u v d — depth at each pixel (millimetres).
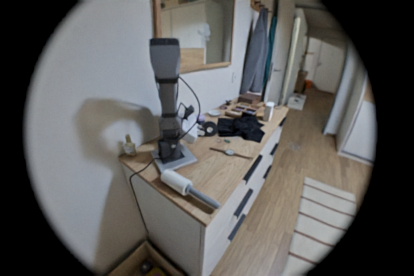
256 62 1329
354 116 1778
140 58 611
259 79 1431
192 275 751
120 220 770
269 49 1587
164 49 390
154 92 720
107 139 601
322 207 1322
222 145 748
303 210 1313
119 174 693
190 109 649
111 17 470
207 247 532
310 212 1287
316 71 5832
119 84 575
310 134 2605
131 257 839
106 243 727
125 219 798
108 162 632
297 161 1955
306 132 2669
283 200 1432
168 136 580
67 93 442
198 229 467
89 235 633
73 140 496
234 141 782
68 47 401
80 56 439
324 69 5620
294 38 3267
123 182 724
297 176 1714
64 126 461
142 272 872
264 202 1421
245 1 1118
